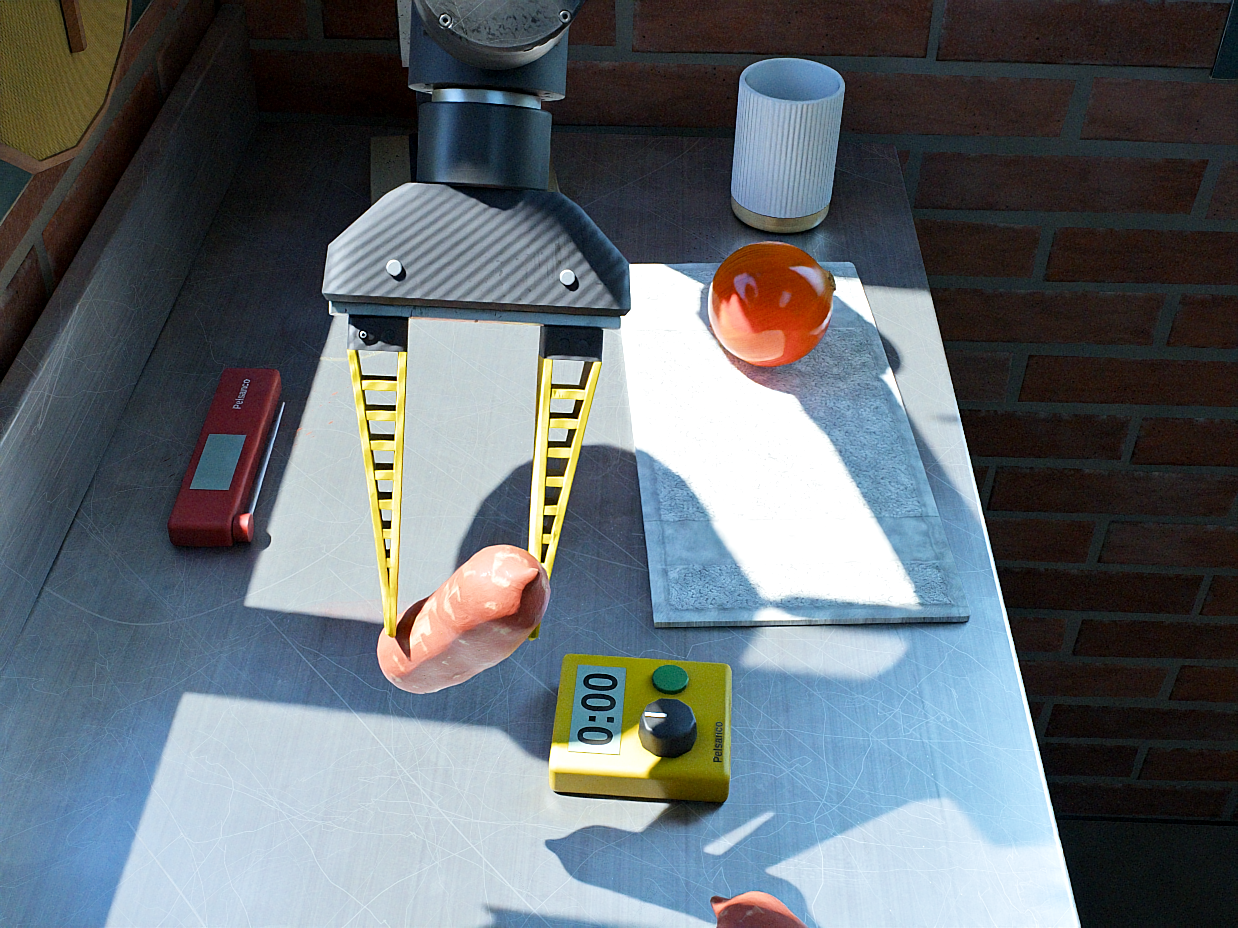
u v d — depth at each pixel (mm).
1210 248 1320
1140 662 1652
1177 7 1182
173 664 771
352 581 821
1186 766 1756
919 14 1194
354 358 563
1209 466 1476
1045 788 722
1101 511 1513
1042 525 1530
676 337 1000
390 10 1206
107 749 727
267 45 1232
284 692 758
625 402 951
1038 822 706
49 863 676
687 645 789
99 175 962
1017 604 1599
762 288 921
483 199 554
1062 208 1301
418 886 671
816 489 882
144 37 1040
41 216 876
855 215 1138
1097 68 1220
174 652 778
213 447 878
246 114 1191
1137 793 1790
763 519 860
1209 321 1367
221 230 1102
